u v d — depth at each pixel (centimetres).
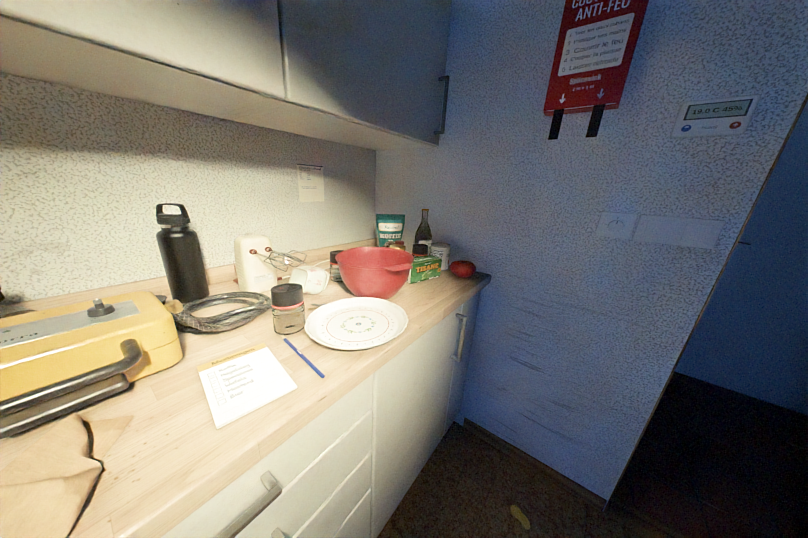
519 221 85.8
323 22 51.7
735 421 131.8
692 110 56.7
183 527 28.6
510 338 97.2
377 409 57.0
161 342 38.5
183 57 37.1
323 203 99.7
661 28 58.4
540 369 93.0
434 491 94.7
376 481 65.3
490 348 103.3
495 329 100.0
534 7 70.9
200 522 30.1
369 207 120.3
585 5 61.3
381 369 54.4
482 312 101.7
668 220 63.8
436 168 99.5
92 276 56.6
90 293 55.8
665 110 60.8
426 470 101.6
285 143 82.9
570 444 92.7
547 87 73.2
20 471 24.7
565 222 78.0
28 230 48.8
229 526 30.1
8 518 20.0
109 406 33.8
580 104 65.9
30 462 25.2
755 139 54.2
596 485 90.4
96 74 41.7
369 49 61.9
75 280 54.8
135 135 56.8
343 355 46.2
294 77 49.8
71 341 32.2
